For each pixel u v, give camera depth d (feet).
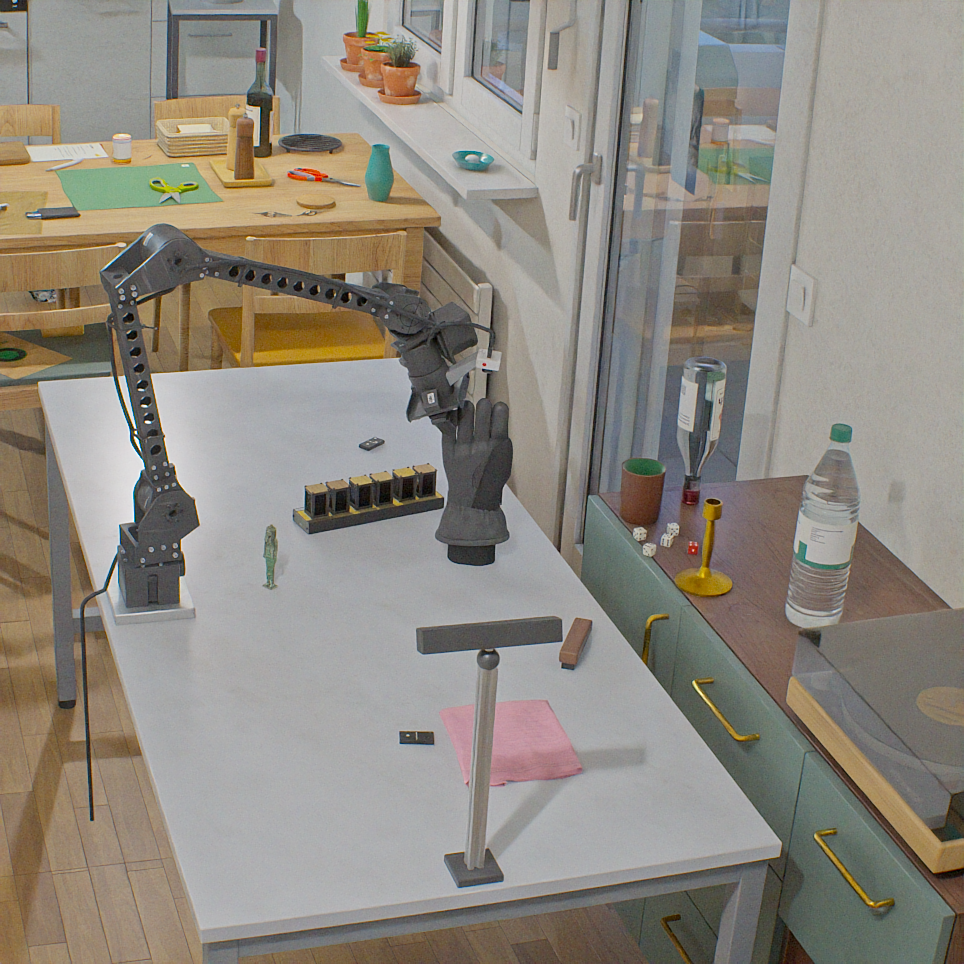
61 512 12.495
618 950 11.080
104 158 17.000
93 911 11.075
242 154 16.356
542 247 15.008
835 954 8.152
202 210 15.691
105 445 11.391
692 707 9.467
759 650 9.129
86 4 22.981
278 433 11.707
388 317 9.531
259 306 14.824
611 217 13.810
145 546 9.371
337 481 10.579
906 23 9.584
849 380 10.510
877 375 10.209
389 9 18.605
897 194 9.843
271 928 7.404
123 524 9.562
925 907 7.389
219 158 17.171
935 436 9.688
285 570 10.083
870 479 10.371
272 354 15.370
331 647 9.378
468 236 16.762
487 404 9.927
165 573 9.466
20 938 10.779
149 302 20.670
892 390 10.069
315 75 21.671
